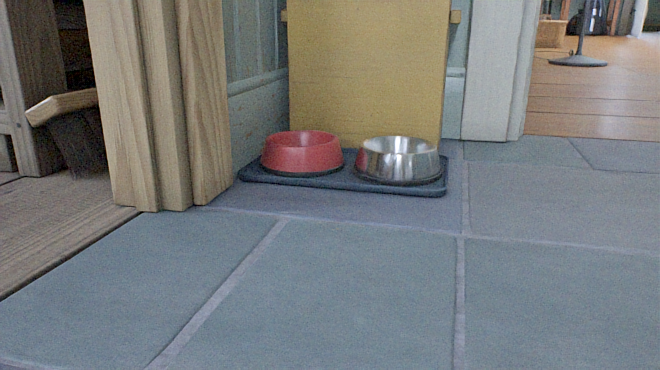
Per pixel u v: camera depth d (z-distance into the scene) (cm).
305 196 67.9
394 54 81.7
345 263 49.6
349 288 45.1
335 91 86.1
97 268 48.5
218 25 63.2
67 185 71.8
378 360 35.7
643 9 538.5
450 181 74.4
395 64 82.2
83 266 48.9
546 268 48.8
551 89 167.4
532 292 44.7
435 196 67.0
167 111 58.0
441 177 74.5
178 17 56.4
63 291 44.5
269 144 76.0
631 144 96.2
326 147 75.0
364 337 38.3
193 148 61.5
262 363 35.4
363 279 46.6
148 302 42.8
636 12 587.9
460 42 94.2
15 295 43.8
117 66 56.3
